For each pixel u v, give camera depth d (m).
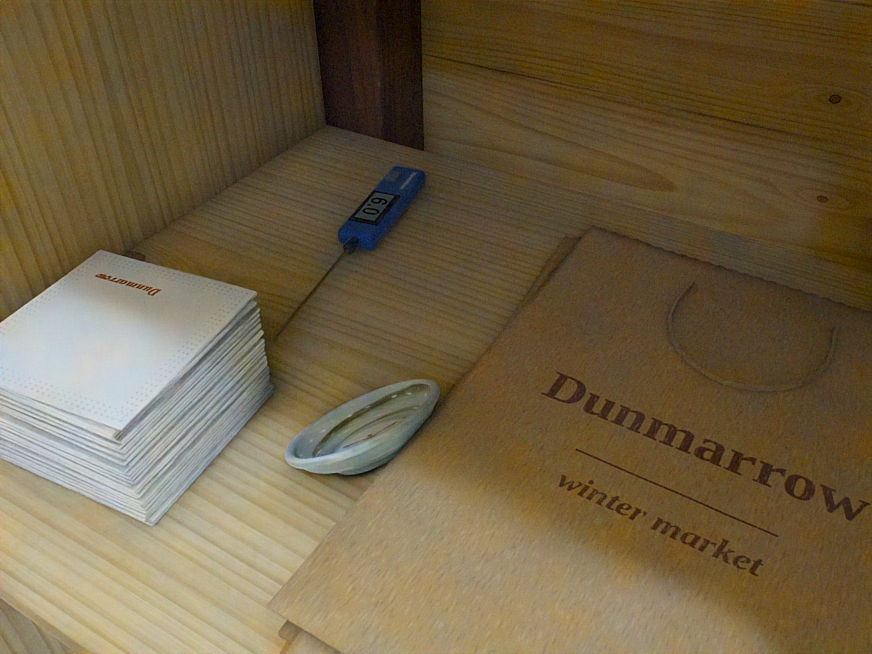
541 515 0.383
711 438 0.420
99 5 0.551
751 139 0.703
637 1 0.687
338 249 0.644
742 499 0.390
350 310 0.582
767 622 0.339
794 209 0.718
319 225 0.672
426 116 0.875
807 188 0.701
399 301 0.590
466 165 0.751
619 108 0.751
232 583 0.408
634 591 0.351
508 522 0.380
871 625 0.337
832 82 0.643
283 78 0.742
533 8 0.740
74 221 0.591
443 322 0.570
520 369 0.462
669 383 0.453
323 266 0.625
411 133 0.867
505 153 0.848
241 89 0.698
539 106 0.795
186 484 0.453
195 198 0.693
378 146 0.783
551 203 0.696
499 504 0.388
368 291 0.600
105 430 0.388
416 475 0.402
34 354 0.428
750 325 0.492
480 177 0.733
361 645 0.332
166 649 0.381
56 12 0.525
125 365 0.422
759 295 0.516
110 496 0.436
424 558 0.364
